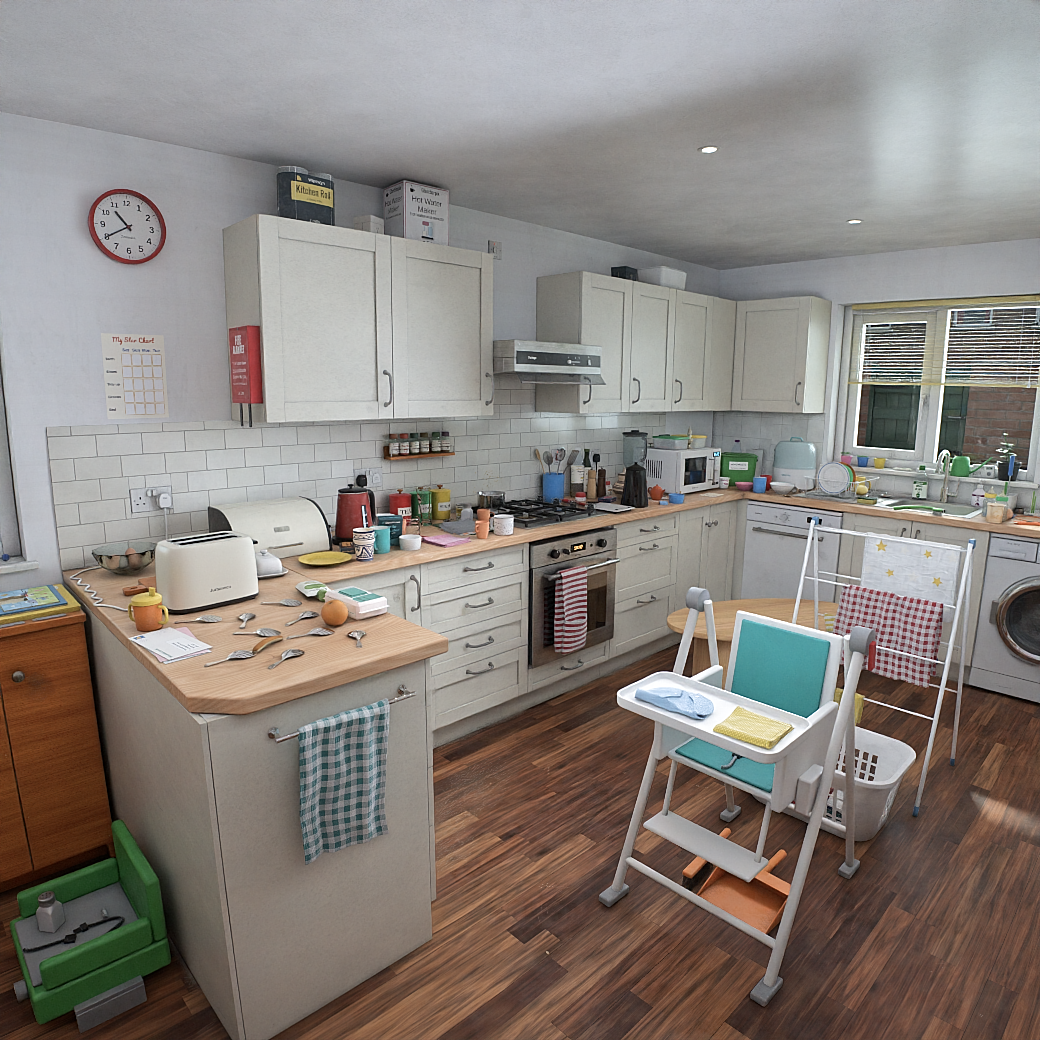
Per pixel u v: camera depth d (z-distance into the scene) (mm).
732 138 2316
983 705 3351
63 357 2242
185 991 1689
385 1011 1659
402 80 1899
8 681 1902
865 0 1428
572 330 3553
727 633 3164
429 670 1762
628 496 3729
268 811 1493
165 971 1748
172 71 1804
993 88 1813
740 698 1857
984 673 3506
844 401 4516
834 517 3951
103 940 1588
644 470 3722
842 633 2757
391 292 2720
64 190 2167
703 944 1883
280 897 1542
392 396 2789
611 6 1503
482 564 2934
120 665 1825
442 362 2947
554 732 3110
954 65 1698
